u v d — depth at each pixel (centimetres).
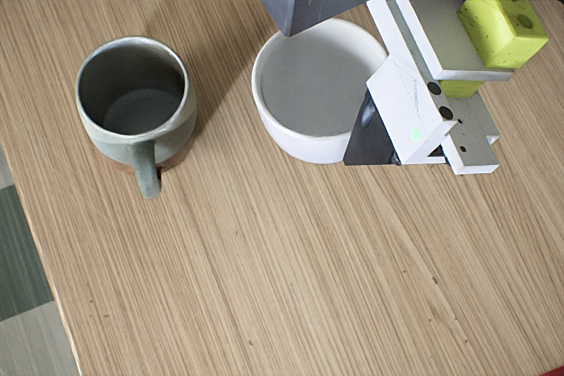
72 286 69.8
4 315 160.0
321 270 70.4
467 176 73.0
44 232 71.1
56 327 159.4
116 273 70.1
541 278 70.3
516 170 73.2
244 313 69.2
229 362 68.0
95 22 77.2
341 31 47.5
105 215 71.6
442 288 70.0
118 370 67.7
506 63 38.0
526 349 68.5
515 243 71.2
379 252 70.9
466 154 37.5
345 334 68.8
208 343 68.4
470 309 69.5
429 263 70.6
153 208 71.9
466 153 37.5
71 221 71.5
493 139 39.5
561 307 69.6
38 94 75.0
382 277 70.2
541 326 69.1
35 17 77.3
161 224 71.4
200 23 77.3
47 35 76.8
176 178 72.7
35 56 76.1
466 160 37.3
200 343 68.4
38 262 163.1
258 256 70.7
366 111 41.8
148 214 71.7
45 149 73.4
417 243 71.1
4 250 163.8
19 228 165.2
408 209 72.0
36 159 73.1
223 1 78.0
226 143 73.7
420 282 70.1
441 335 68.8
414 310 69.4
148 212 71.8
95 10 77.6
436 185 72.7
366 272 70.3
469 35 38.4
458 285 70.1
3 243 164.2
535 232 71.5
